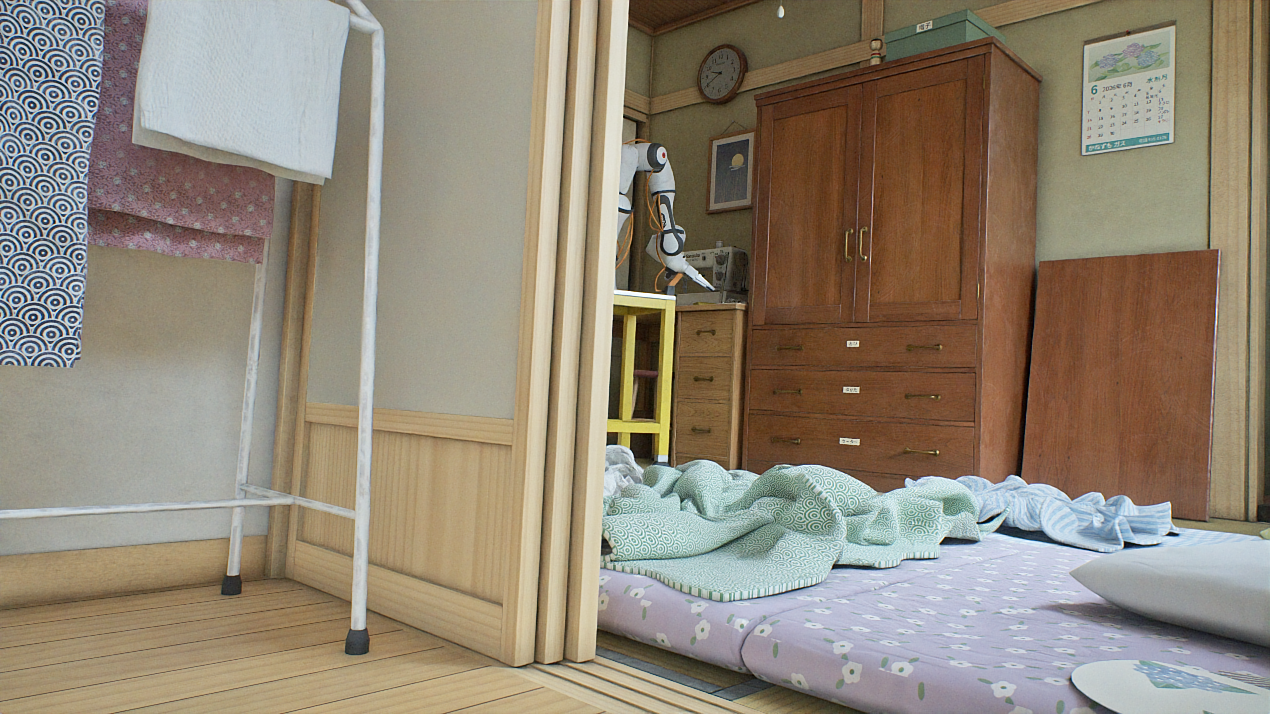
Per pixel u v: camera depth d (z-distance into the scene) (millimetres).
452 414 1077
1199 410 2831
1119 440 2969
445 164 1130
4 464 1116
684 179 4651
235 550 1227
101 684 847
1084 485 3010
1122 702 719
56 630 1015
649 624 1030
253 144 933
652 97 4861
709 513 1379
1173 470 2841
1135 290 3045
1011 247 3185
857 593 1131
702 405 3792
